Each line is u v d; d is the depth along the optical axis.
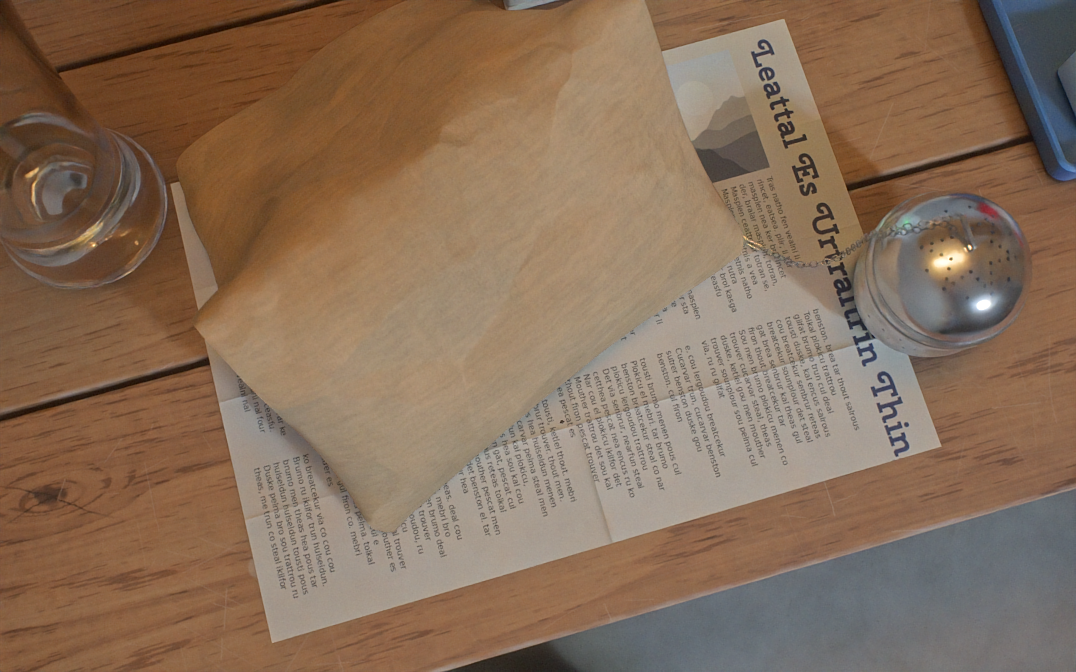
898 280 0.337
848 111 0.401
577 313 0.338
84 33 0.411
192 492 0.372
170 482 0.373
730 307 0.385
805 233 0.391
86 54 0.409
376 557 0.367
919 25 0.409
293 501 0.371
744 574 0.365
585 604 0.363
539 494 0.371
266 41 0.409
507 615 0.363
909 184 0.395
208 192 0.377
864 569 1.225
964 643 1.207
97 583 0.366
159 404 0.379
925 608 1.216
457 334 0.323
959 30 0.408
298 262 0.310
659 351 0.382
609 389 0.379
